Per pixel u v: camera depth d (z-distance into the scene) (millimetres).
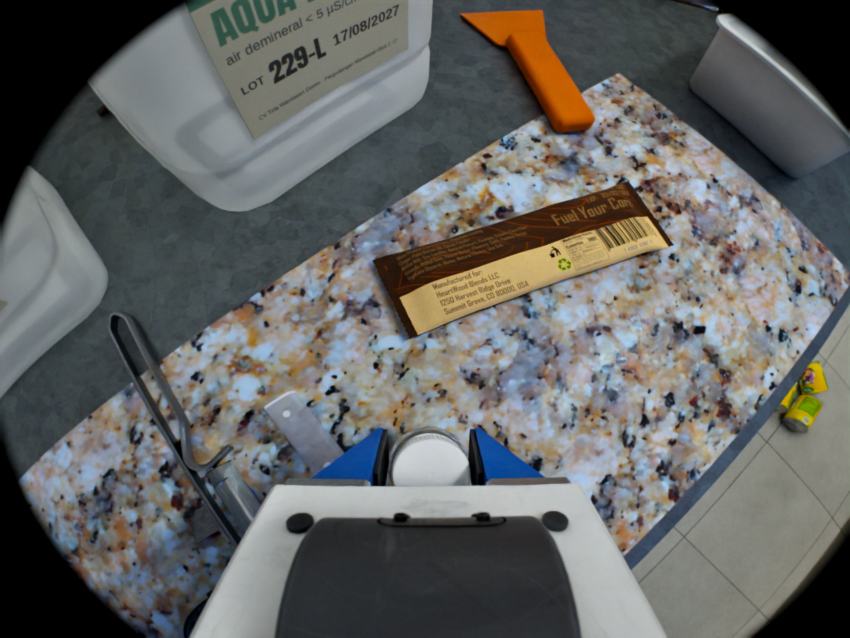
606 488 224
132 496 203
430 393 231
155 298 234
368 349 235
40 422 208
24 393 211
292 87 181
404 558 57
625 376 243
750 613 921
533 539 62
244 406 221
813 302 269
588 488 224
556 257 241
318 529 64
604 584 71
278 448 217
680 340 252
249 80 160
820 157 260
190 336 230
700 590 936
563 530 86
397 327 240
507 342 242
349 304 241
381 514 91
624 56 321
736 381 247
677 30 342
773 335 258
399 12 186
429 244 241
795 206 293
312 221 255
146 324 229
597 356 245
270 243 249
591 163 282
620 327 251
